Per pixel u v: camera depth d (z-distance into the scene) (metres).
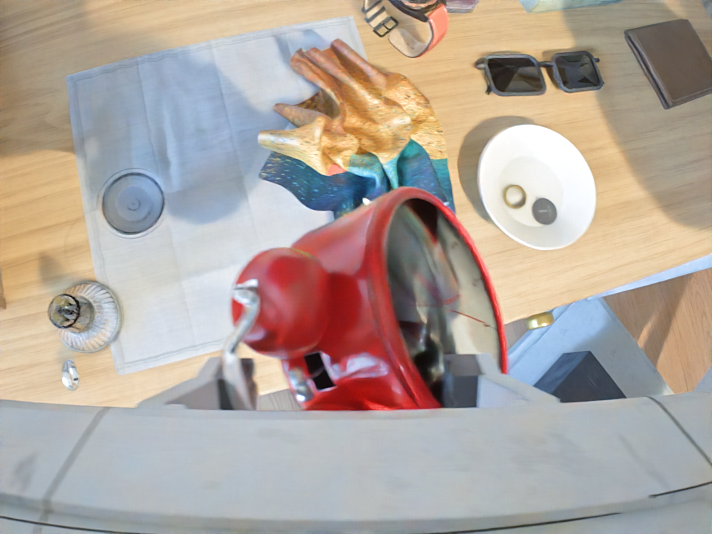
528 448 0.108
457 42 0.495
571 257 0.470
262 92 0.458
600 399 0.974
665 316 1.377
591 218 0.452
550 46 0.510
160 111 0.444
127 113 0.440
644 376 1.103
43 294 0.405
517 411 0.122
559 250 0.470
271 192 0.444
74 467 0.104
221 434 0.117
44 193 0.419
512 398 0.146
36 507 0.095
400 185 0.451
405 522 0.092
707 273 1.423
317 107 0.461
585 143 0.494
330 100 0.434
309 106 0.460
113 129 0.436
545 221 0.462
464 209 0.464
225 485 0.101
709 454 0.098
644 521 0.087
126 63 0.447
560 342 1.090
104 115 0.437
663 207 0.494
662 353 1.357
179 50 0.456
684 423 0.110
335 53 0.435
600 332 1.106
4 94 0.429
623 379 1.095
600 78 0.502
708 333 1.389
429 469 0.104
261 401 1.204
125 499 0.096
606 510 0.090
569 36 0.516
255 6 0.474
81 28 0.449
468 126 0.479
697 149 0.515
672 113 0.518
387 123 0.445
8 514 0.092
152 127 0.440
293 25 0.474
